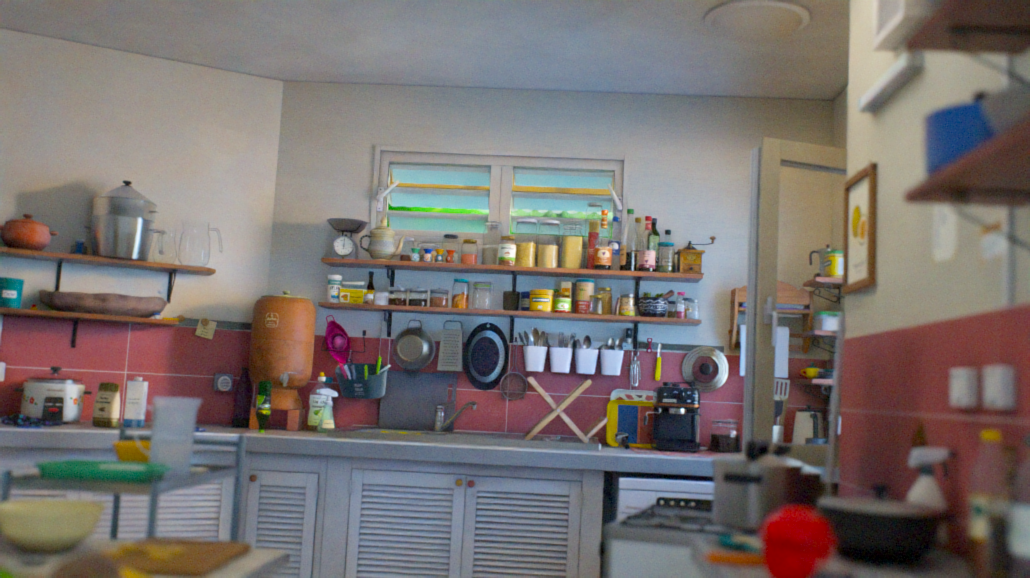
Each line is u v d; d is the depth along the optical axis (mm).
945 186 1856
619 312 4745
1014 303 2030
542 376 4852
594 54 4442
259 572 2119
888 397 2774
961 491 2233
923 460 2266
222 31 4387
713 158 4939
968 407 2215
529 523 4164
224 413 4821
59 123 4579
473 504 4180
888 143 2910
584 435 4693
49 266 4519
